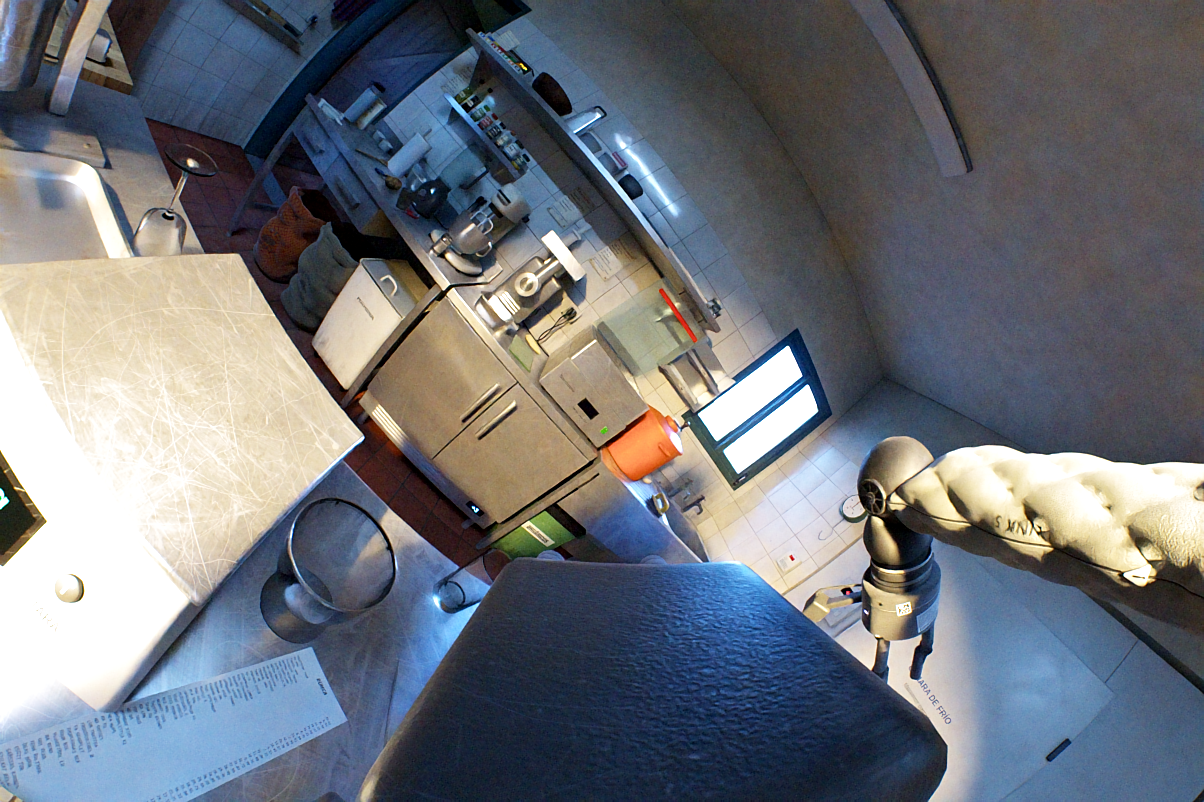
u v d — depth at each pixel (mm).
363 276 1051
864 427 1955
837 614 1167
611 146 1420
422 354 1165
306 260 1012
